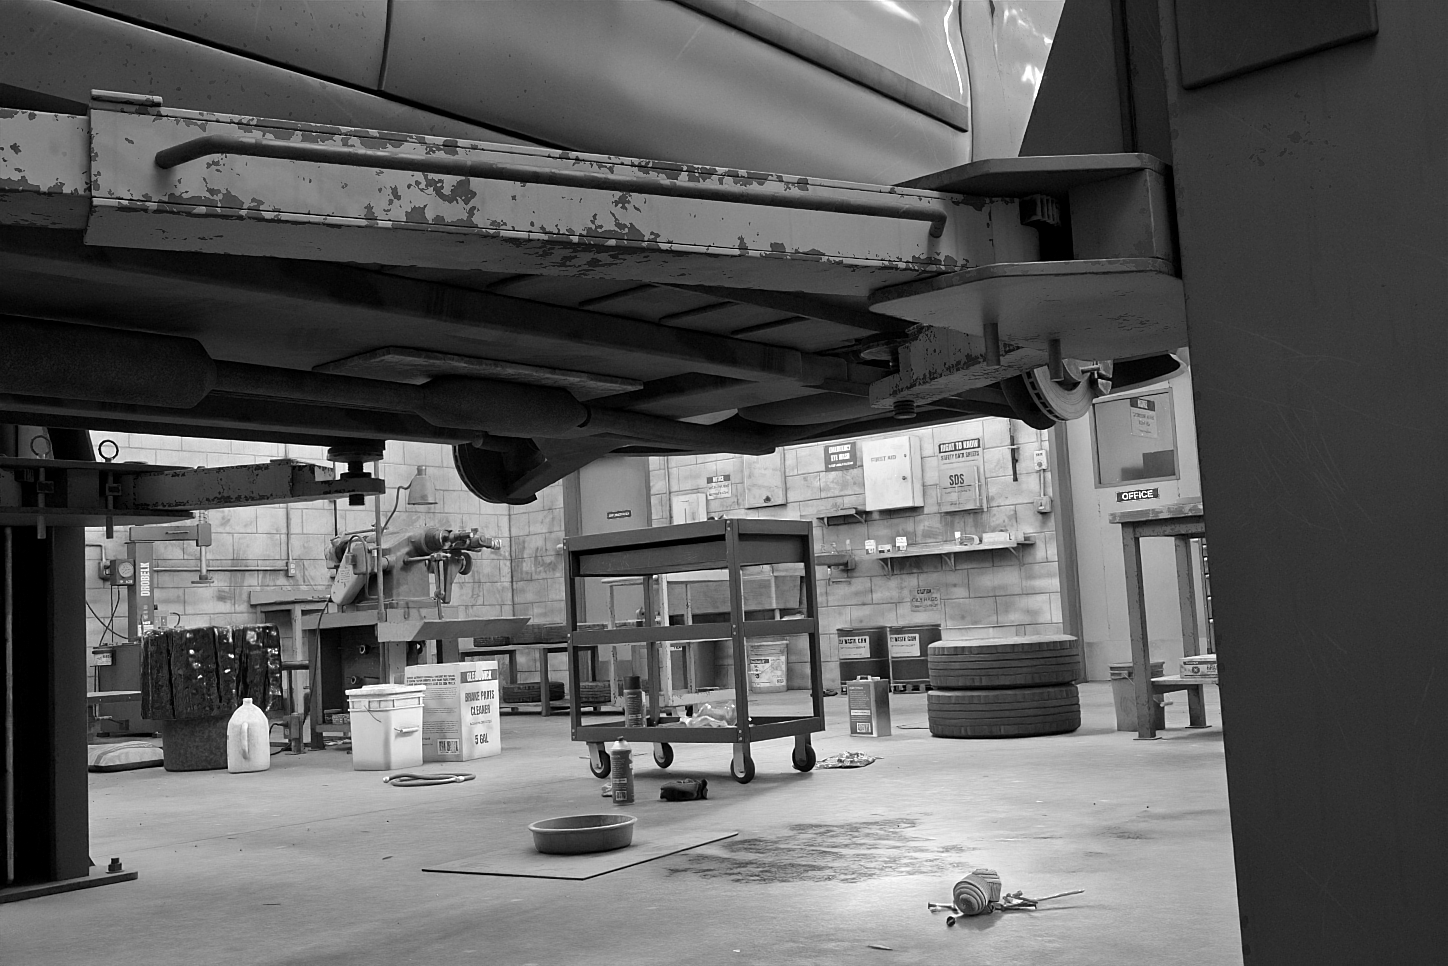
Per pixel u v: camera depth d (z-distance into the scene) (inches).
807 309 81.10
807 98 72.71
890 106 78.50
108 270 60.49
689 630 185.76
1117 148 59.73
